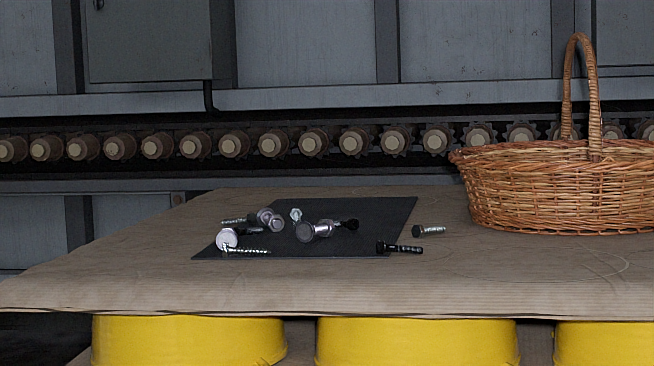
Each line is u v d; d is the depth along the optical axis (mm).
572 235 1304
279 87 2843
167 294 1096
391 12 2750
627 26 2468
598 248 1216
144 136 2732
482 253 1213
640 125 2412
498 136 2799
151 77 2705
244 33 2896
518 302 1017
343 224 1402
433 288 1055
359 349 1110
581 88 2680
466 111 2807
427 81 2817
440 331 1088
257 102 2846
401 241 1313
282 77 2891
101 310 1095
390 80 2772
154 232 1457
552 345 1241
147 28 2691
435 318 1022
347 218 1503
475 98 2734
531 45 2754
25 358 4183
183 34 2675
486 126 2478
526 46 2757
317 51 2863
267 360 1194
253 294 1078
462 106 2807
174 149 2642
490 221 1379
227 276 1135
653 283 1024
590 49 1306
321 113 2882
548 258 1168
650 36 2461
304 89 2817
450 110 2815
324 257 1214
